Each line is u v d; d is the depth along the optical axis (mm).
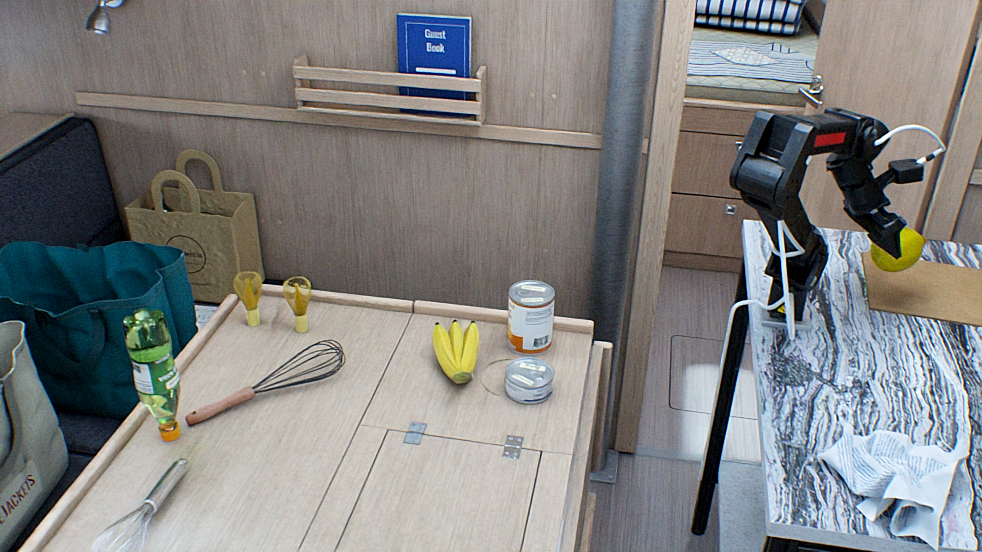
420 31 1947
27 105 2286
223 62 2119
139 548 1251
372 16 1992
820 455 1192
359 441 1454
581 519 1568
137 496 1338
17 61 2224
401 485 1369
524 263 2246
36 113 2293
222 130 2215
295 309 1684
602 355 1749
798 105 3016
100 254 1903
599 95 1987
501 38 1962
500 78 2010
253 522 1298
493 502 1342
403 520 1307
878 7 2092
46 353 1815
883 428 1267
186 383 1577
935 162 1937
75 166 2183
